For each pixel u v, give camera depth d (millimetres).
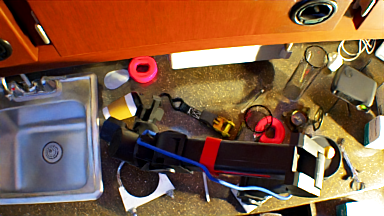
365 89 909
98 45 437
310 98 1062
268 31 457
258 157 574
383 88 1015
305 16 425
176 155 622
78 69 1083
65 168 1126
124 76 1073
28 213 932
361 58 1114
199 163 601
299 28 456
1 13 338
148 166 720
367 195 1135
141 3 370
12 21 365
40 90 1025
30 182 1106
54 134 1163
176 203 955
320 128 1031
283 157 556
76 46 431
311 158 591
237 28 443
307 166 587
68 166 1129
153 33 430
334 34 521
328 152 875
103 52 495
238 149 594
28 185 1101
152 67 1059
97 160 985
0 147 1048
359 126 1034
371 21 450
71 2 347
